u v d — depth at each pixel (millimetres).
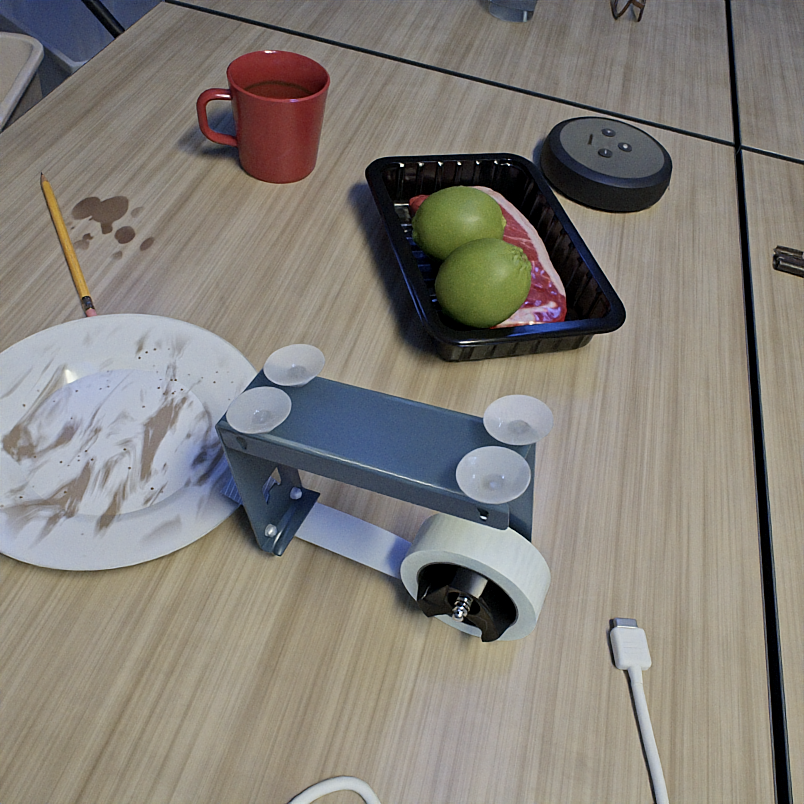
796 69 1001
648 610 462
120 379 519
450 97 837
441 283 537
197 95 774
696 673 439
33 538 427
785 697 437
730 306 662
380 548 466
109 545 430
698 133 855
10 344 533
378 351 573
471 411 547
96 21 2149
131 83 773
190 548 450
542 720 411
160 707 391
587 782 393
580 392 572
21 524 432
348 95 812
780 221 759
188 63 813
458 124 802
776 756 424
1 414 481
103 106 740
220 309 581
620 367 595
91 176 667
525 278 525
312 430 360
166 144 712
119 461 477
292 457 360
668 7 1083
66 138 698
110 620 416
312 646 421
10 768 364
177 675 402
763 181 805
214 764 377
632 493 517
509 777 390
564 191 732
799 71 998
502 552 387
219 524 463
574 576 470
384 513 482
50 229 615
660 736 413
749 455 553
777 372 614
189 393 519
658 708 423
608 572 475
